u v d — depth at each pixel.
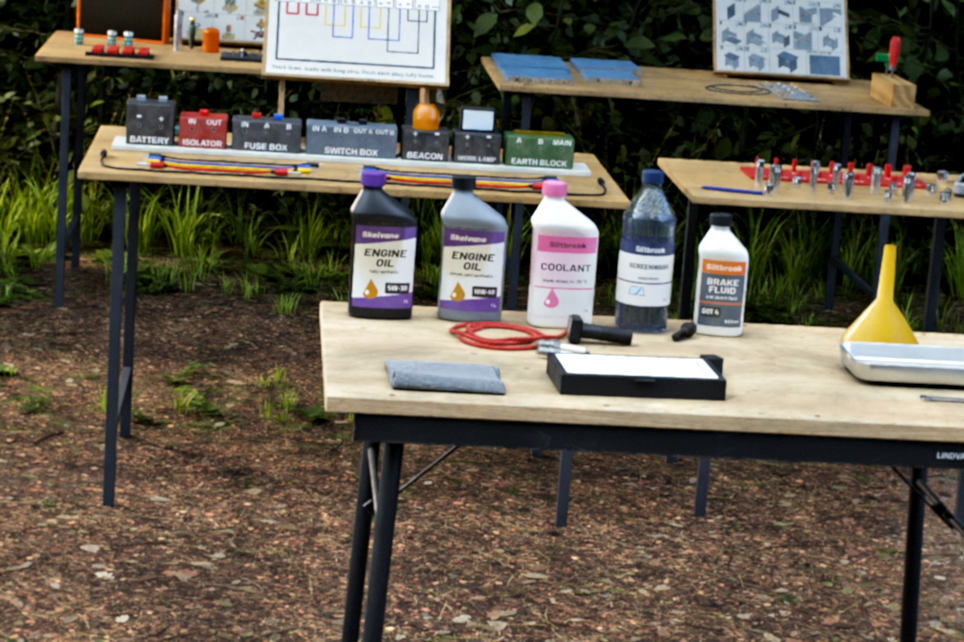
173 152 5.647
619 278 3.856
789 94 7.573
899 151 9.626
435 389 3.393
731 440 3.399
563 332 3.790
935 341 3.945
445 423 3.363
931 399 3.543
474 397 3.381
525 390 3.440
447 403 3.352
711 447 3.399
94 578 5.042
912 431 3.411
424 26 5.885
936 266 6.155
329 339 3.662
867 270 8.594
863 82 8.068
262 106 8.627
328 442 6.179
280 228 8.472
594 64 7.870
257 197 8.710
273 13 5.857
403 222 3.784
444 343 3.689
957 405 3.532
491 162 5.722
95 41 7.688
